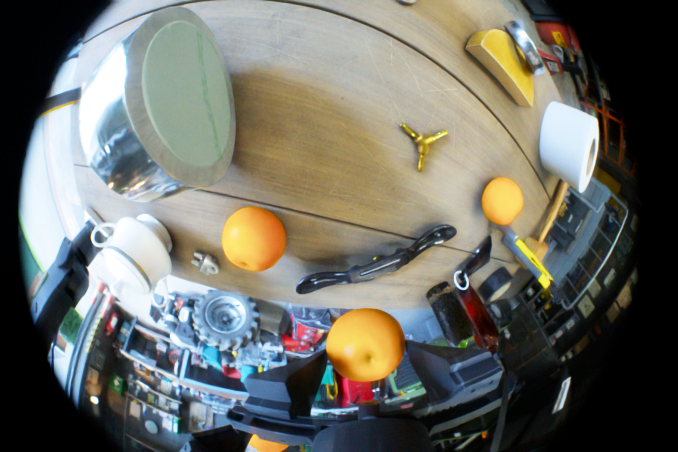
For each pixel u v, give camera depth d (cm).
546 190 25.4
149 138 5.1
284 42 11.7
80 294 9.8
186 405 152.9
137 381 128.9
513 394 115.5
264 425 6.5
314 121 16.8
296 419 7.0
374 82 14.9
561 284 142.2
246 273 27.6
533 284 277.8
